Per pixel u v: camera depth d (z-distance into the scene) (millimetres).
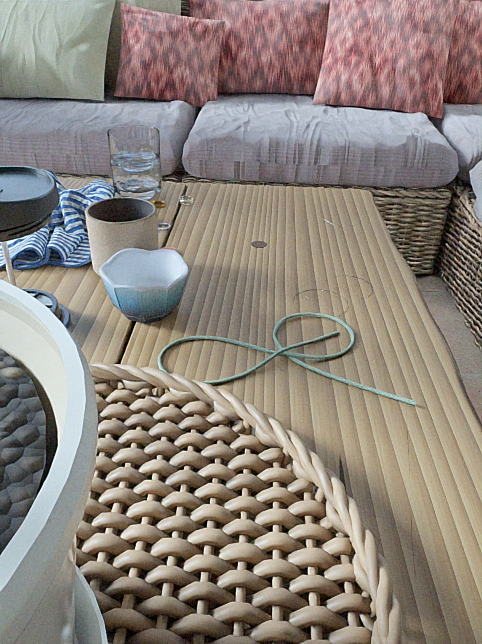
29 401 204
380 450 450
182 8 2081
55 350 217
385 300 648
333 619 317
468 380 1402
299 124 1740
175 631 313
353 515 355
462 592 350
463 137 1733
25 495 169
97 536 354
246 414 436
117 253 612
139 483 399
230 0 2063
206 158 1643
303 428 469
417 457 445
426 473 431
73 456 156
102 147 1645
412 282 687
